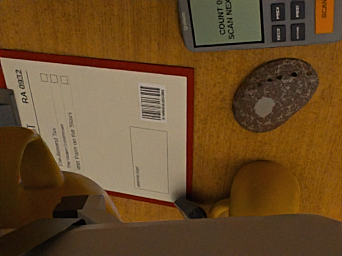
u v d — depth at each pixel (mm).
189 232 88
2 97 590
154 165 577
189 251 80
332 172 506
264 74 454
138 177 597
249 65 466
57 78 547
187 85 498
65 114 575
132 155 579
